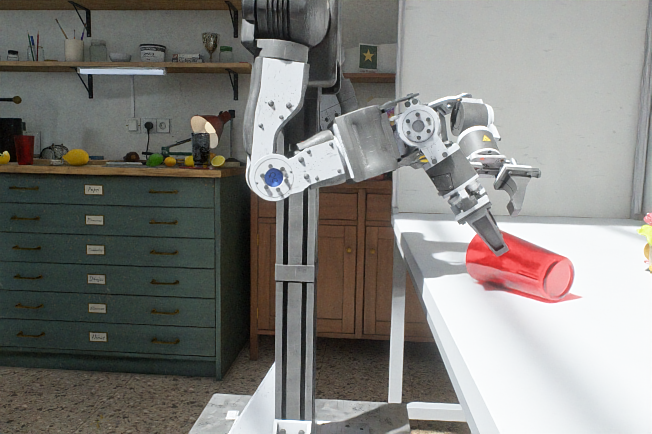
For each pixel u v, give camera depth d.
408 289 2.496
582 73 1.582
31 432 1.904
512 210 0.788
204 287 2.314
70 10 2.925
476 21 1.577
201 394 2.223
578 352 0.507
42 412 2.048
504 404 0.399
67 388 2.254
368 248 2.481
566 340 0.539
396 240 1.534
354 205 2.463
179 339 2.350
